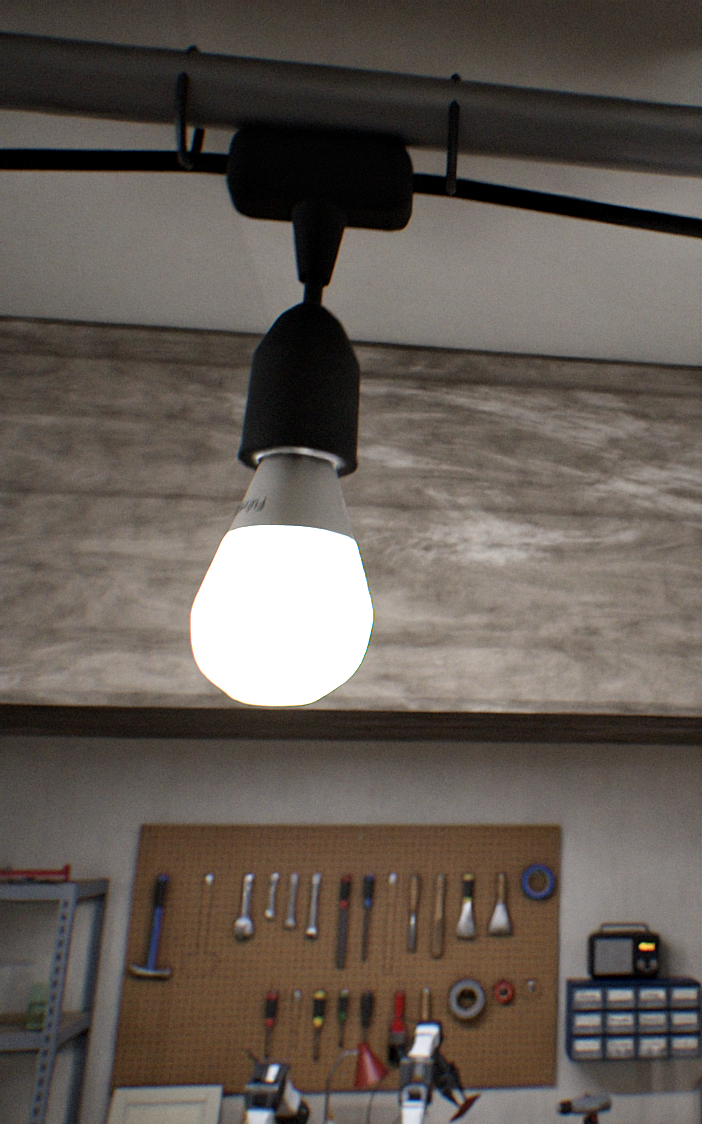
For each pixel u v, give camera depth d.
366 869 4.052
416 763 4.200
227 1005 3.862
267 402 0.401
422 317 0.768
